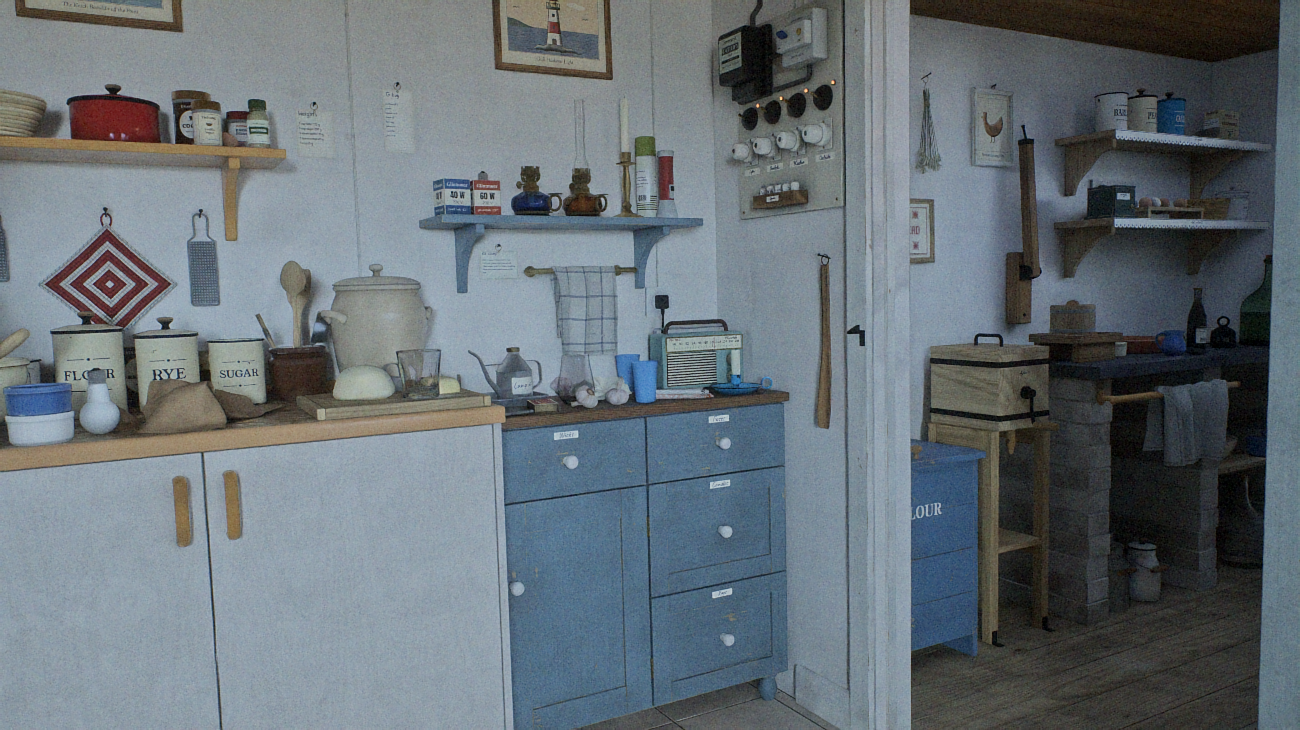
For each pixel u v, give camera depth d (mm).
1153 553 3240
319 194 2200
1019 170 3351
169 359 1840
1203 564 3330
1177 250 3834
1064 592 3097
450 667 1805
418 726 1782
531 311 2480
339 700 1706
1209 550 3345
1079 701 2493
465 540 1804
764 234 2539
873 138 2159
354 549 1702
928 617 2701
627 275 2611
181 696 1578
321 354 2025
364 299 2002
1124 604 3148
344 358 2030
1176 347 3171
